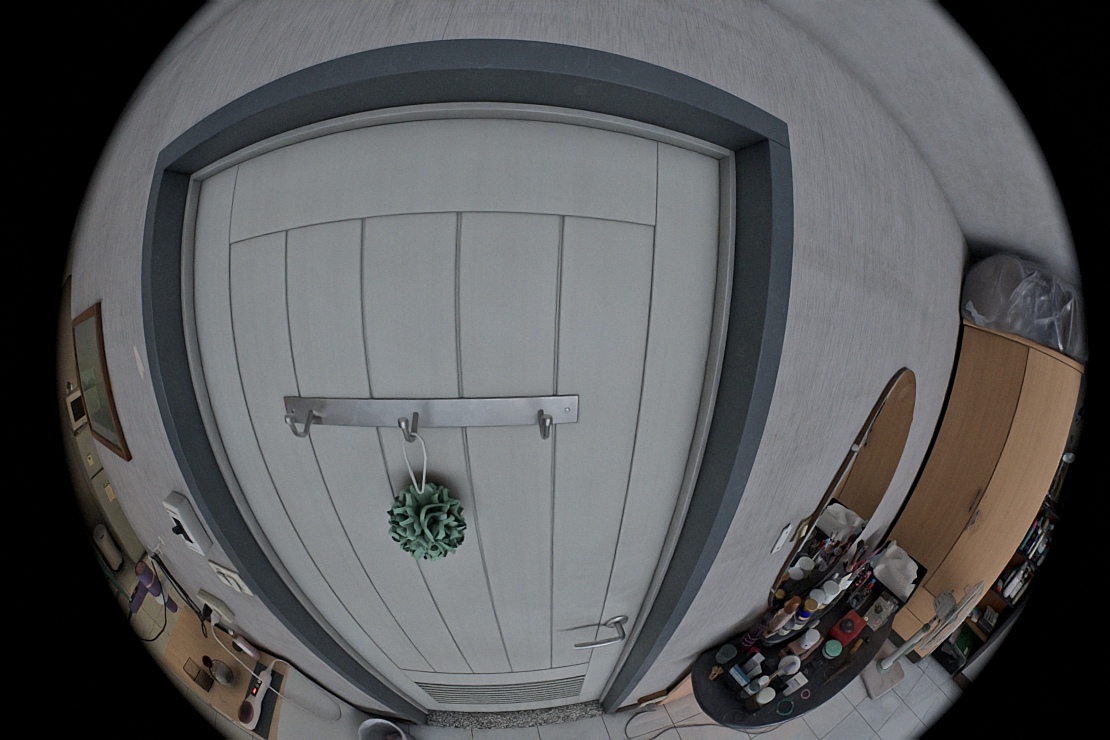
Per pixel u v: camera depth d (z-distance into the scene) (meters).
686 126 0.297
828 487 0.515
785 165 0.286
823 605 0.610
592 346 0.399
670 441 0.463
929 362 0.588
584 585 0.531
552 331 0.382
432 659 0.539
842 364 0.410
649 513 0.499
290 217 0.259
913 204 0.392
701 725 0.637
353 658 0.457
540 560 0.484
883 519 0.880
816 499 0.512
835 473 0.507
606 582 0.543
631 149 0.336
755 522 0.459
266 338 0.291
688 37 0.221
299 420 0.327
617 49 0.217
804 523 0.517
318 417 0.334
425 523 0.314
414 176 0.291
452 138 0.288
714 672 0.549
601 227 0.361
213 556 0.237
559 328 0.384
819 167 0.304
